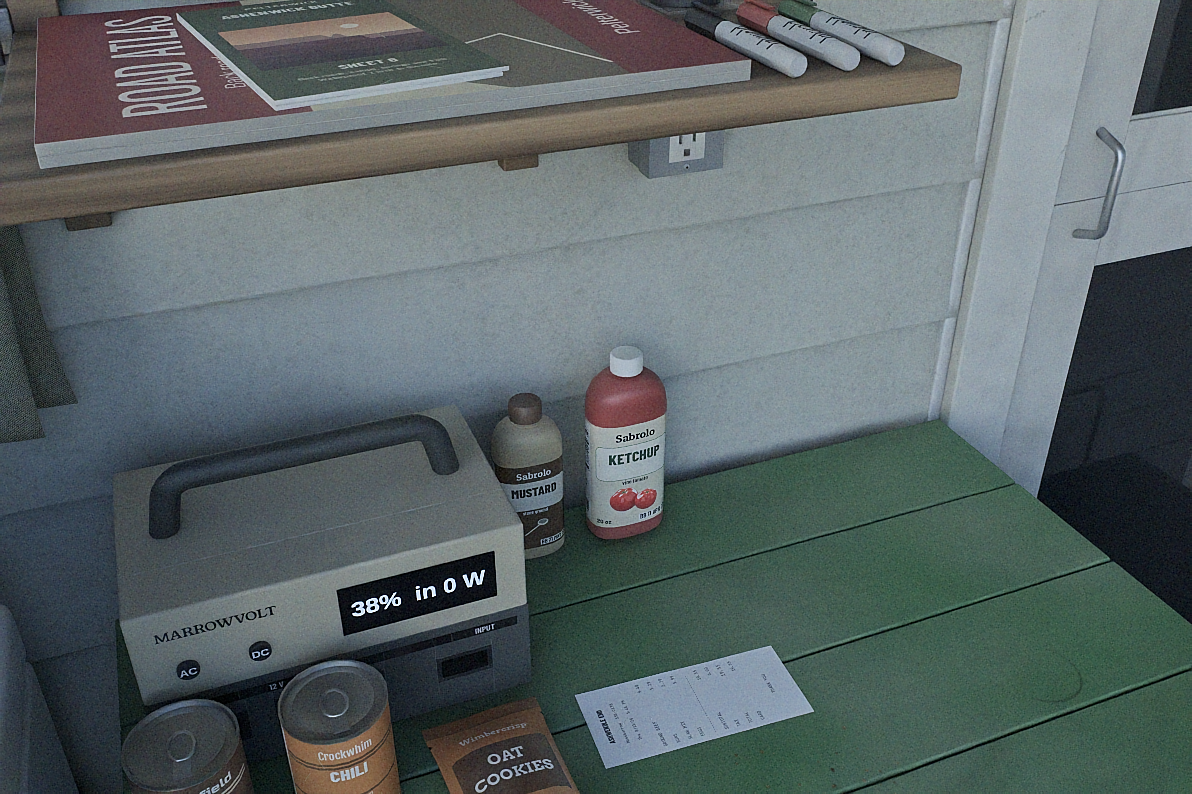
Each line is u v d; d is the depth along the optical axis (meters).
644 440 1.055
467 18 0.753
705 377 1.191
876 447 1.246
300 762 0.768
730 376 1.203
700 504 1.156
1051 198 1.213
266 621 0.806
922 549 1.094
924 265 1.224
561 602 1.029
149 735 0.756
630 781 0.856
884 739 0.891
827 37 0.697
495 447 1.020
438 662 0.889
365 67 0.630
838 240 1.166
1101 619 1.009
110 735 1.115
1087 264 1.310
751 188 1.086
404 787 0.852
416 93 0.605
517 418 1.008
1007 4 1.093
